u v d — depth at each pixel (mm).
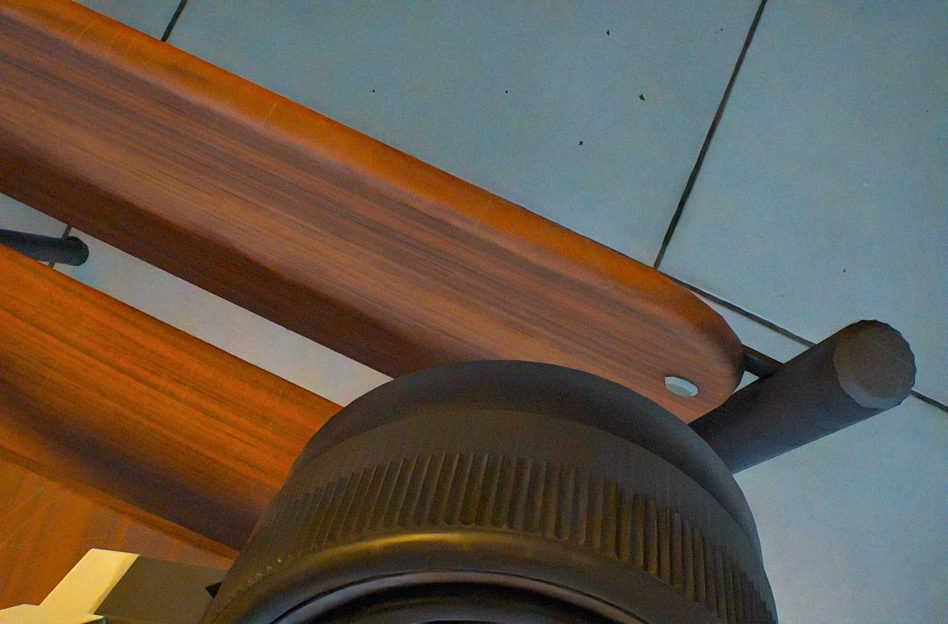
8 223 1086
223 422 636
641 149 1147
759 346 1134
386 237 311
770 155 1158
